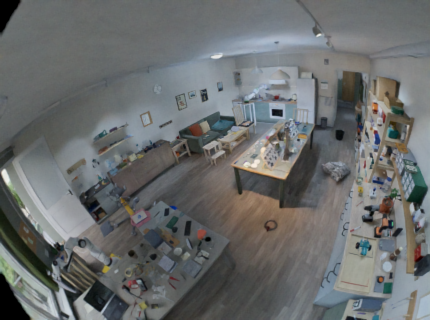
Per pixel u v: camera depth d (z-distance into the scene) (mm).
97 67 1096
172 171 4300
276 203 2979
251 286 1714
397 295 545
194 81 4915
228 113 6746
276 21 1113
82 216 2390
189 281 1232
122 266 1284
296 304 1396
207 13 759
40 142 1450
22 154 1051
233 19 979
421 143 997
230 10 769
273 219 2673
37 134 1432
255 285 1722
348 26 1025
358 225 1364
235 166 2899
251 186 3477
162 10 544
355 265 1011
